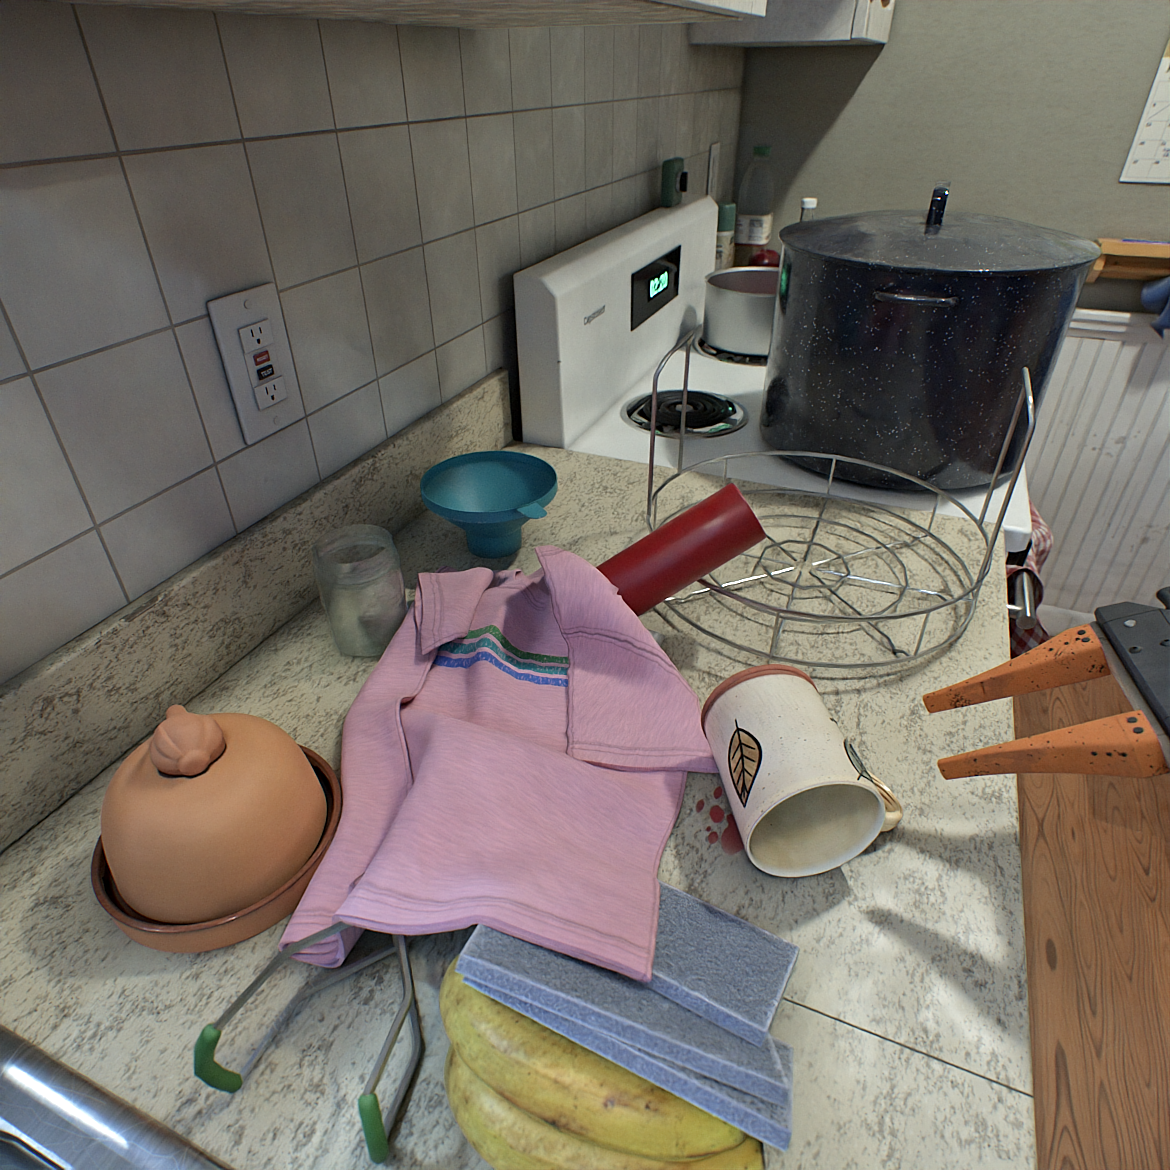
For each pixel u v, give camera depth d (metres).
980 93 1.594
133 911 0.449
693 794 0.534
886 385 0.840
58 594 0.508
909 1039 0.399
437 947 0.443
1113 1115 1.164
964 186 1.688
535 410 1.012
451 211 0.820
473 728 0.512
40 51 0.429
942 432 0.853
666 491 0.915
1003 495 0.910
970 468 0.883
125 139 0.483
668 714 0.584
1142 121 1.514
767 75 1.726
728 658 0.656
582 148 1.074
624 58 1.136
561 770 0.498
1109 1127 1.151
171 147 0.513
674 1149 0.314
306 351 0.669
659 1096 0.321
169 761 0.433
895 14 1.582
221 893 0.436
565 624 0.614
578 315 0.983
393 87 0.697
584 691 0.594
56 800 0.526
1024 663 0.468
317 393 0.693
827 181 1.788
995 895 0.467
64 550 0.505
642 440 1.056
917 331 0.800
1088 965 1.357
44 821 0.521
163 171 0.511
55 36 0.434
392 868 0.412
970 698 0.485
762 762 0.456
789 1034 0.401
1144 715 0.401
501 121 0.871
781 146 1.788
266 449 0.650
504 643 0.636
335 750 0.572
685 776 0.545
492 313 0.946
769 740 0.464
